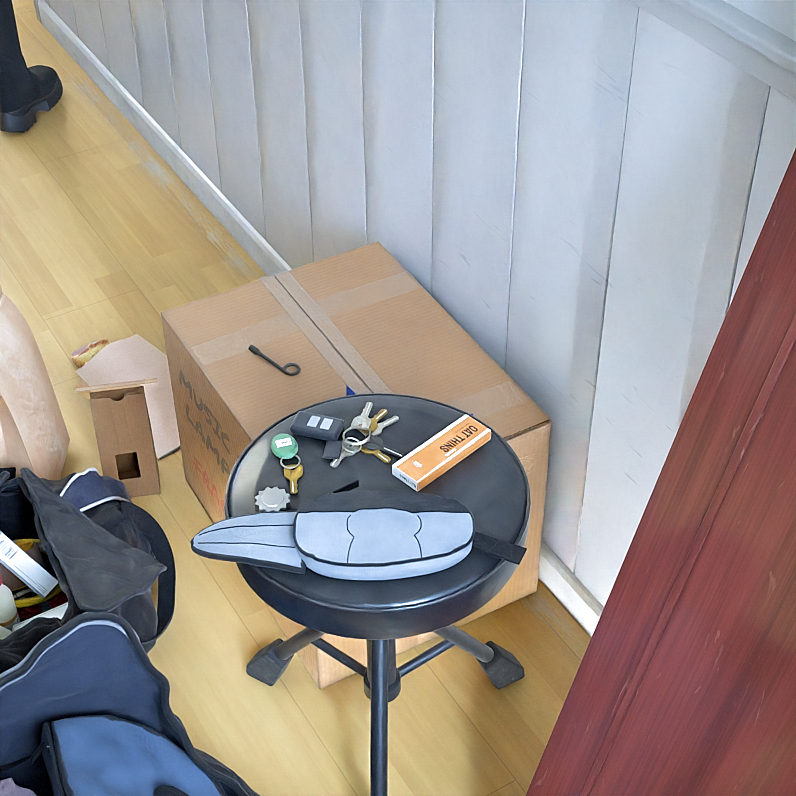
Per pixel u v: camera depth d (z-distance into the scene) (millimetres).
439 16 1815
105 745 1664
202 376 1958
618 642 1457
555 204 1727
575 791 1547
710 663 1349
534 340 1894
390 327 2021
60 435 2297
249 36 2404
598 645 1484
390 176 2107
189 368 2008
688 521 1350
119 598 1817
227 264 2743
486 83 1770
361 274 2121
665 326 1610
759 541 1277
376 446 1633
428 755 1879
